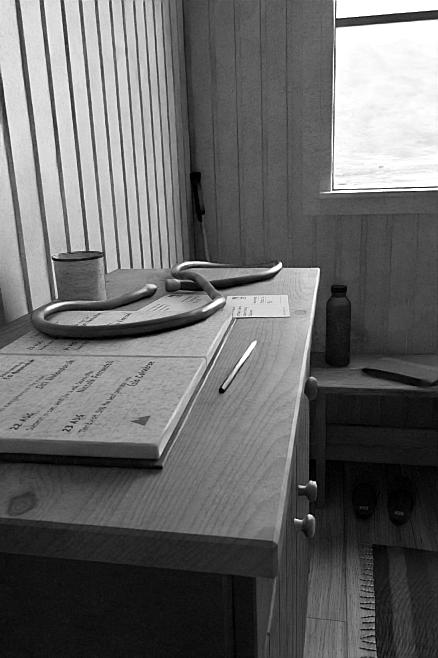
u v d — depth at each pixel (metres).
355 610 1.492
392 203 1.938
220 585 0.392
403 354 2.051
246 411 0.541
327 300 2.080
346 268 2.035
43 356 0.668
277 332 0.789
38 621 0.433
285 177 1.987
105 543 0.376
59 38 1.058
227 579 0.400
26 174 0.953
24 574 0.423
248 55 1.901
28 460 0.458
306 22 1.835
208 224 2.084
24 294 0.954
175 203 1.843
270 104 1.930
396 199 1.933
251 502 0.396
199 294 1.040
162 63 1.681
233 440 0.485
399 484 1.942
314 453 2.251
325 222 2.004
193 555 0.365
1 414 0.512
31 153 0.968
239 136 1.985
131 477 0.433
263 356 0.693
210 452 0.467
